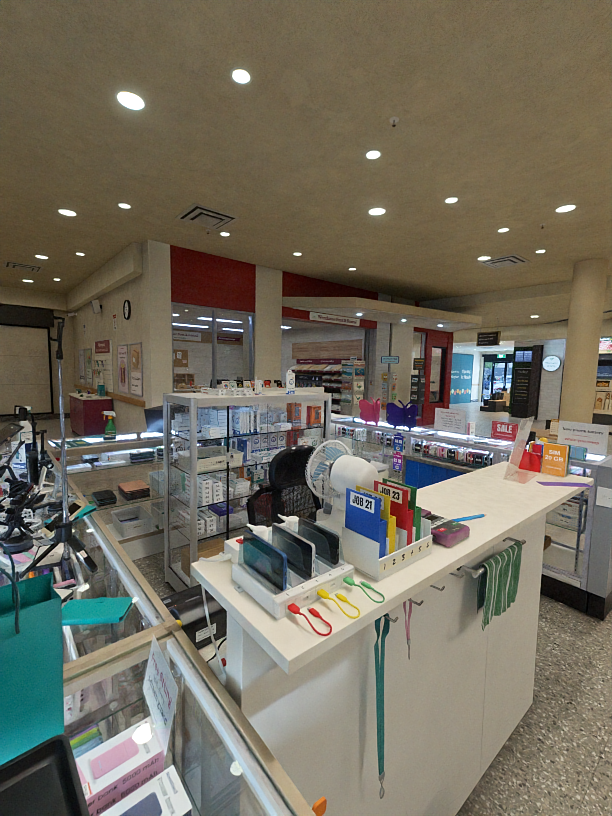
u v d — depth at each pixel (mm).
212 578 811
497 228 4923
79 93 2669
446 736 1270
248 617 688
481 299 8930
